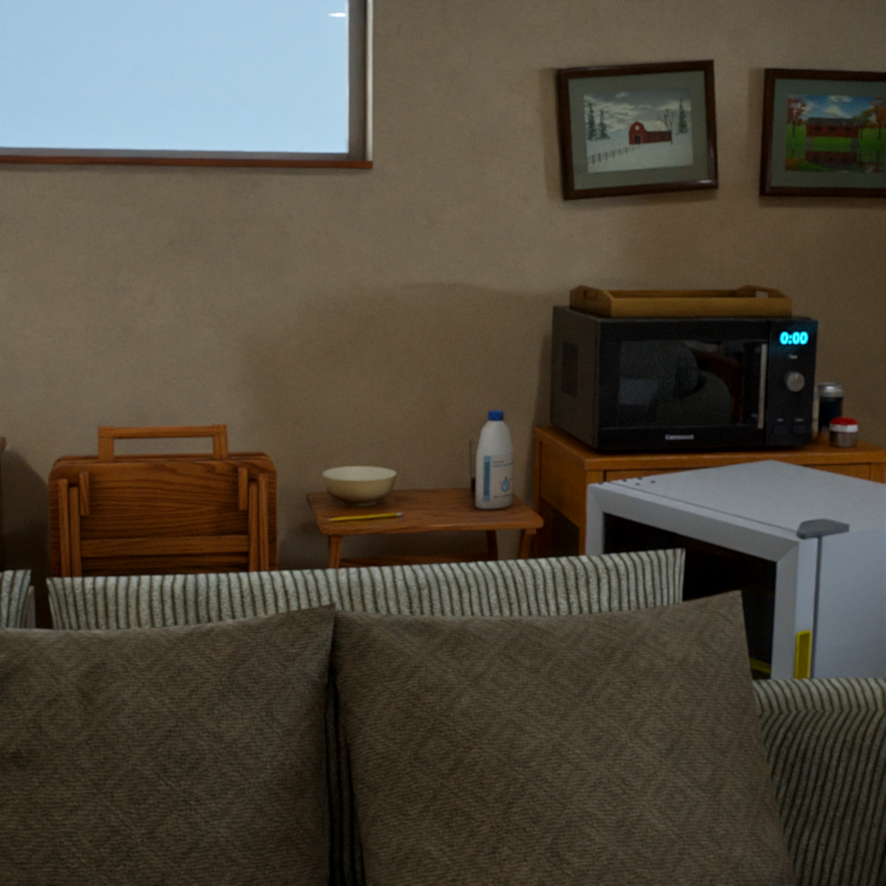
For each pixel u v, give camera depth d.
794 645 2.099
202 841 1.453
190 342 3.249
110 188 3.157
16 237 3.136
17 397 3.195
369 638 1.582
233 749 1.489
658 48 3.344
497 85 3.285
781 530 2.137
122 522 3.046
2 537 3.198
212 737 1.487
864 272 3.541
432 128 3.273
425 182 3.291
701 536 2.239
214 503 3.078
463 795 1.471
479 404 3.406
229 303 3.251
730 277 3.475
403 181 3.281
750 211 3.456
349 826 1.590
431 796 1.481
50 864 1.430
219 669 1.525
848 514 2.250
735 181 3.436
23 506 3.238
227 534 3.095
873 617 2.193
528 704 1.534
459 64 3.260
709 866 1.472
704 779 1.533
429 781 1.486
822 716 1.922
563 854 1.433
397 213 3.290
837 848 1.914
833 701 1.933
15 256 3.143
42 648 1.530
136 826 1.443
